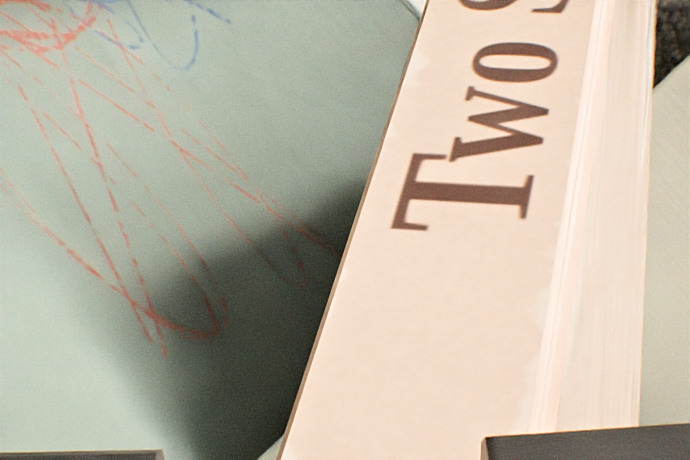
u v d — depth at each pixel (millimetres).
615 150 152
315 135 954
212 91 899
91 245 715
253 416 713
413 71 121
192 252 770
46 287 671
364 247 104
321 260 855
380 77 1088
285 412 733
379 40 1134
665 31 1302
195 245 776
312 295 823
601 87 128
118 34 867
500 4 128
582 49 122
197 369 707
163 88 861
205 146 850
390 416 91
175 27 921
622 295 192
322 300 826
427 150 112
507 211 106
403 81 121
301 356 775
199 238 783
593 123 121
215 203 817
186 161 825
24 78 770
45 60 795
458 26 126
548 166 110
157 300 722
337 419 91
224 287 769
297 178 900
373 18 1155
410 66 121
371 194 108
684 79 545
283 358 763
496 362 94
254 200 848
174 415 673
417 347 96
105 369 661
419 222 105
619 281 180
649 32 242
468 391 92
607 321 156
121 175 772
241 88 928
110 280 707
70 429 621
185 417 677
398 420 91
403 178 110
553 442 76
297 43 1029
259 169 875
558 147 111
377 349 96
